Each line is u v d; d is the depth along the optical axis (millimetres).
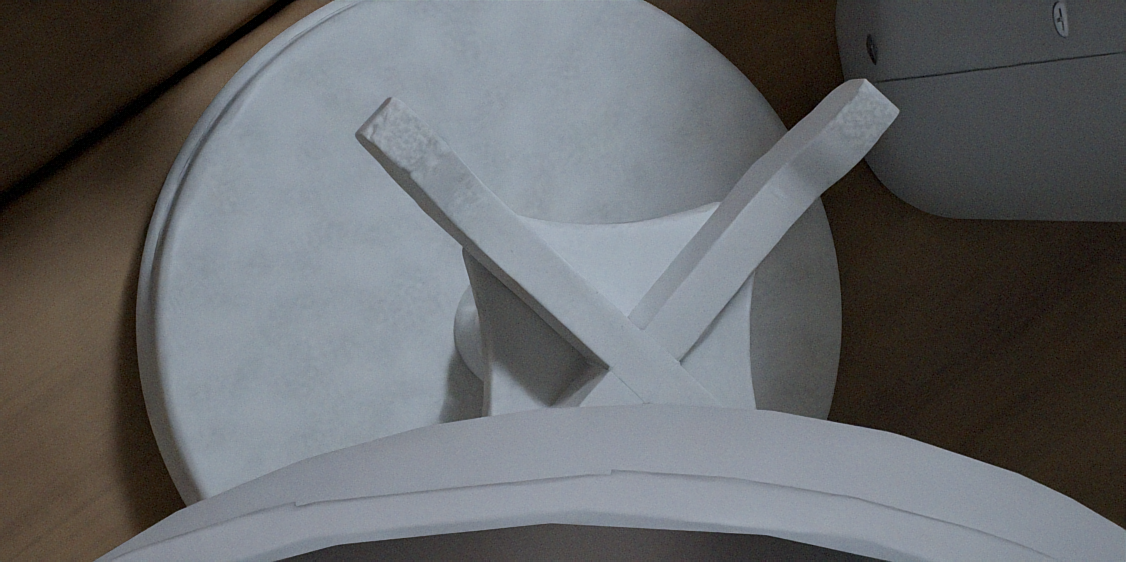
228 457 248
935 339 277
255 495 127
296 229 249
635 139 255
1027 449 280
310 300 249
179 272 246
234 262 247
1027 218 247
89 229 257
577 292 204
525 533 79
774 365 260
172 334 246
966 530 84
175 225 246
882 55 254
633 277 212
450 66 251
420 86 250
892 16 250
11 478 256
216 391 248
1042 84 220
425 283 252
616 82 255
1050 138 221
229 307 248
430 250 252
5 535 257
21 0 254
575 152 254
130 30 257
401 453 127
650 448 123
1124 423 282
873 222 275
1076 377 281
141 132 258
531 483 83
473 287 210
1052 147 222
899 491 121
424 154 196
